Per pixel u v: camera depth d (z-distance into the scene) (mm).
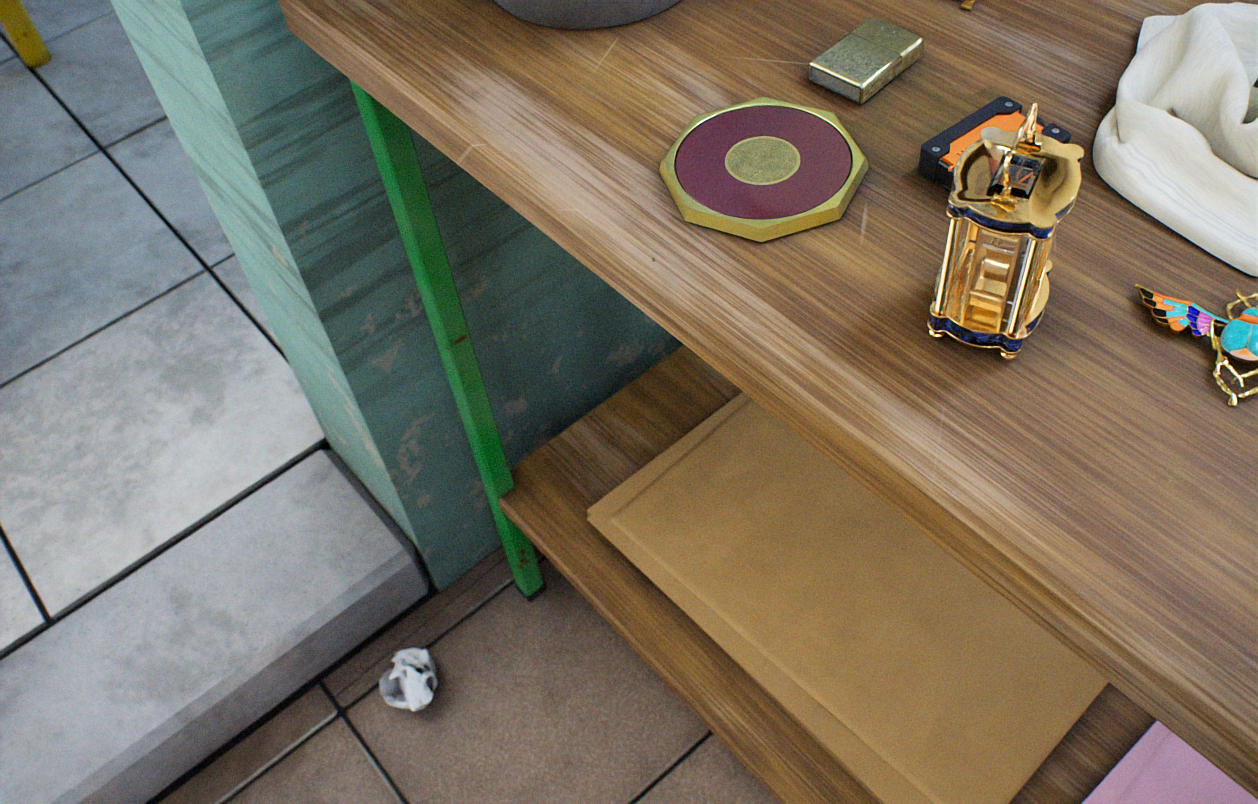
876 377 477
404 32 687
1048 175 431
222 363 1497
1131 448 441
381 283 1006
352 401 1086
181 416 1443
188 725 1181
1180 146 519
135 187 1778
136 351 1528
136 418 1448
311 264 942
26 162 1838
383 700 1268
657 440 1191
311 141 874
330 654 1278
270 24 796
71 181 1790
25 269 1661
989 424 456
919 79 606
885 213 541
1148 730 932
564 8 655
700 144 576
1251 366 461
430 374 1119
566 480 1169
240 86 808
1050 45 614
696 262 533
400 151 824
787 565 1065
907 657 993
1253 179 523
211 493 1358
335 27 699
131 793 1181
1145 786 903
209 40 773
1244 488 425
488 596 1342
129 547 1318
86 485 1385
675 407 1217
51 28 2107
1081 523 422
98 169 1803
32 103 1949
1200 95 520
